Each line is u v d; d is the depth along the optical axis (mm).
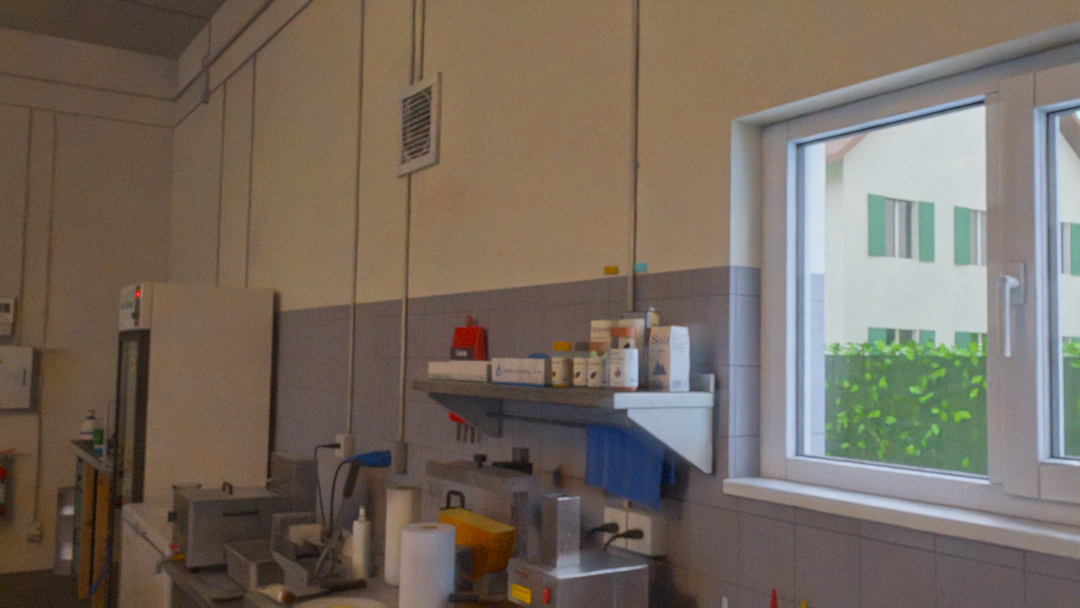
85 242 6623
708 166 2052
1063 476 1437
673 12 2178
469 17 3045
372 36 3747
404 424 3313
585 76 2469
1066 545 1348
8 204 6368
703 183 2063
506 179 2792
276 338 4619
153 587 3452
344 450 3670
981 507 1570
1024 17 1461
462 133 3046
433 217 3197
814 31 1817
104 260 6687
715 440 1992
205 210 6018
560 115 2561
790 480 1922
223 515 3068
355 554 2696
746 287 2003
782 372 1954
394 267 3453
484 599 2127
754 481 1912
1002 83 1552
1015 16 1473
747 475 1982
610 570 1878
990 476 1559
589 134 2440
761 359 2013
